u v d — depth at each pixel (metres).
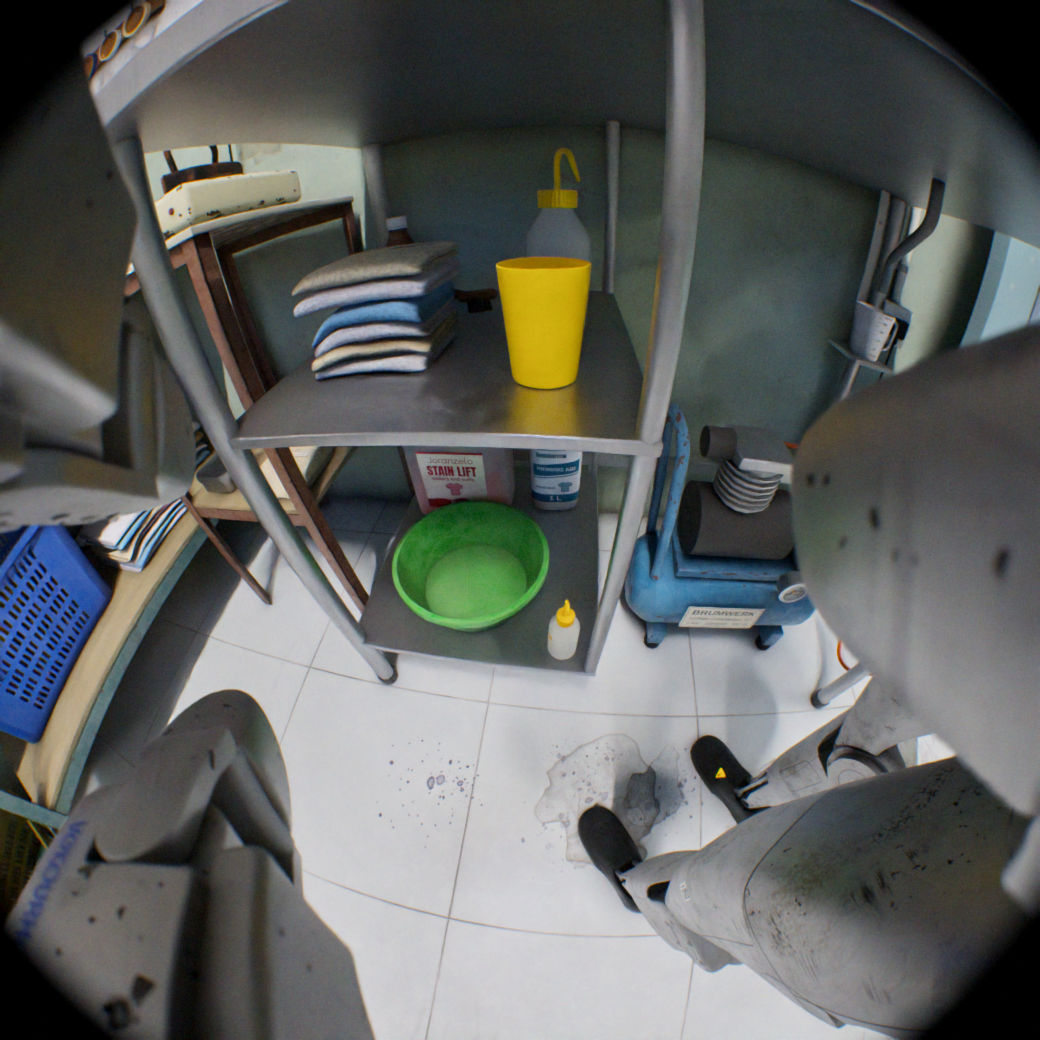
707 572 0.580
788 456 0.438
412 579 0.618
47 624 0.387
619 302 0.615
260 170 0.444
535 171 0.463
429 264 0.290
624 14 0.088
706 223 0.476
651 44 0.121
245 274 0.612
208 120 0.133
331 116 0.232
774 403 0.693
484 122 0.366
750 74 0.127
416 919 0.406
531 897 0.435
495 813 0.538
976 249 0.278
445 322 0.371
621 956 0.349
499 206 0.515
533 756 0.605
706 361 0.665
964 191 0.118
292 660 0.740
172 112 0.093
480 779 0.580
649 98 0.238
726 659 0.700
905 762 0.200
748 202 0.428
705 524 0.521
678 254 0.158
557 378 0.298
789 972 0.051
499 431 0.264
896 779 0.076
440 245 0.329
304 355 0.765
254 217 0.310
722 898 0.104
